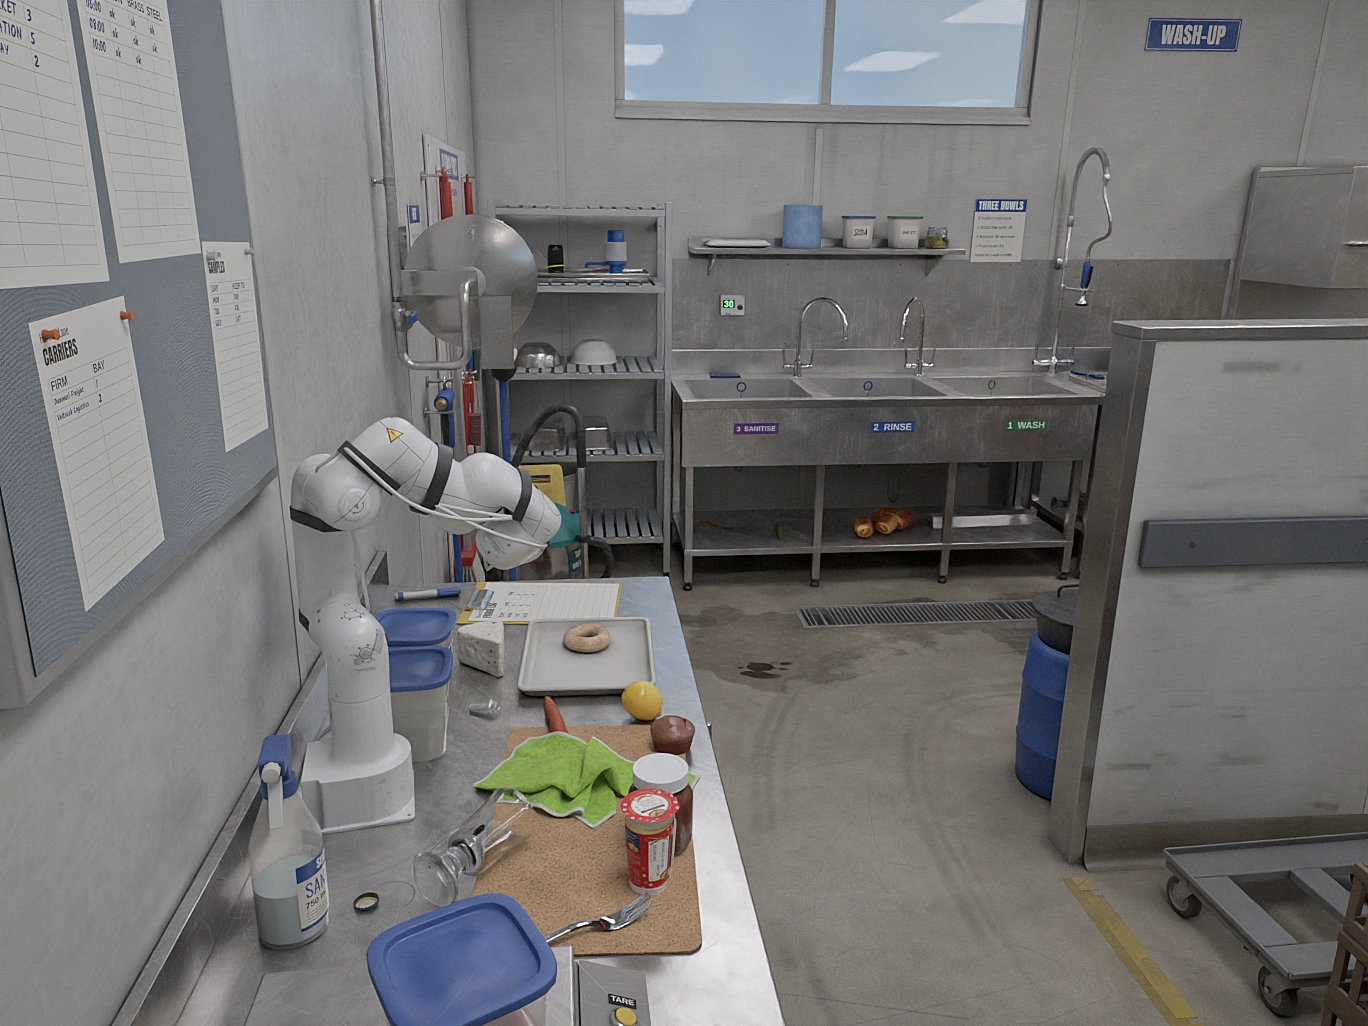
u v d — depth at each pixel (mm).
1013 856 2766
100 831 921
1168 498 2461
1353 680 2671
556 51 4536
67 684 865
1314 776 2747
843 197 4861
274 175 1495
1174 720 2648
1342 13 4881
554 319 4873
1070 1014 2238
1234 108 4950
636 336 4941
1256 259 4999
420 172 2950
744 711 3525
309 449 1648
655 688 1633
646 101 4667
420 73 3007
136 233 962
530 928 883
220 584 1230
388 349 2368
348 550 1410
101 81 903
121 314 920
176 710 1092
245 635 1317
